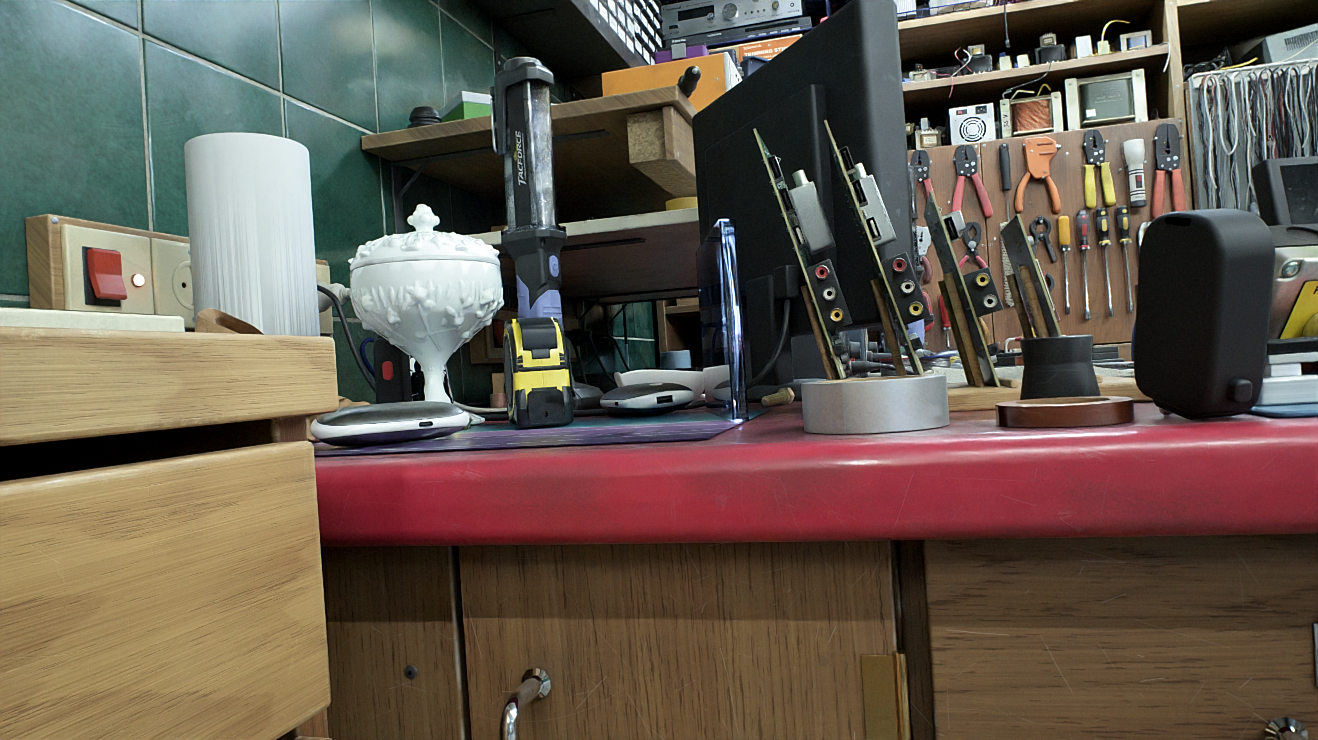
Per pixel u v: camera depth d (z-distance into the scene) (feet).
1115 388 1.541
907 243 2.261
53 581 0.724
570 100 6.463
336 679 1.475
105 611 0.771
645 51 6.709
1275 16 7.396
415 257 2.115
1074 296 7.239
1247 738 1.101
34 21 2.300
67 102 2.384
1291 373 1.187
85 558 0.755
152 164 2.661
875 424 1.272
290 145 2.333
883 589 1.218
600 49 5.793
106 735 0.762
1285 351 1.185
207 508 0.896
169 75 2.747
